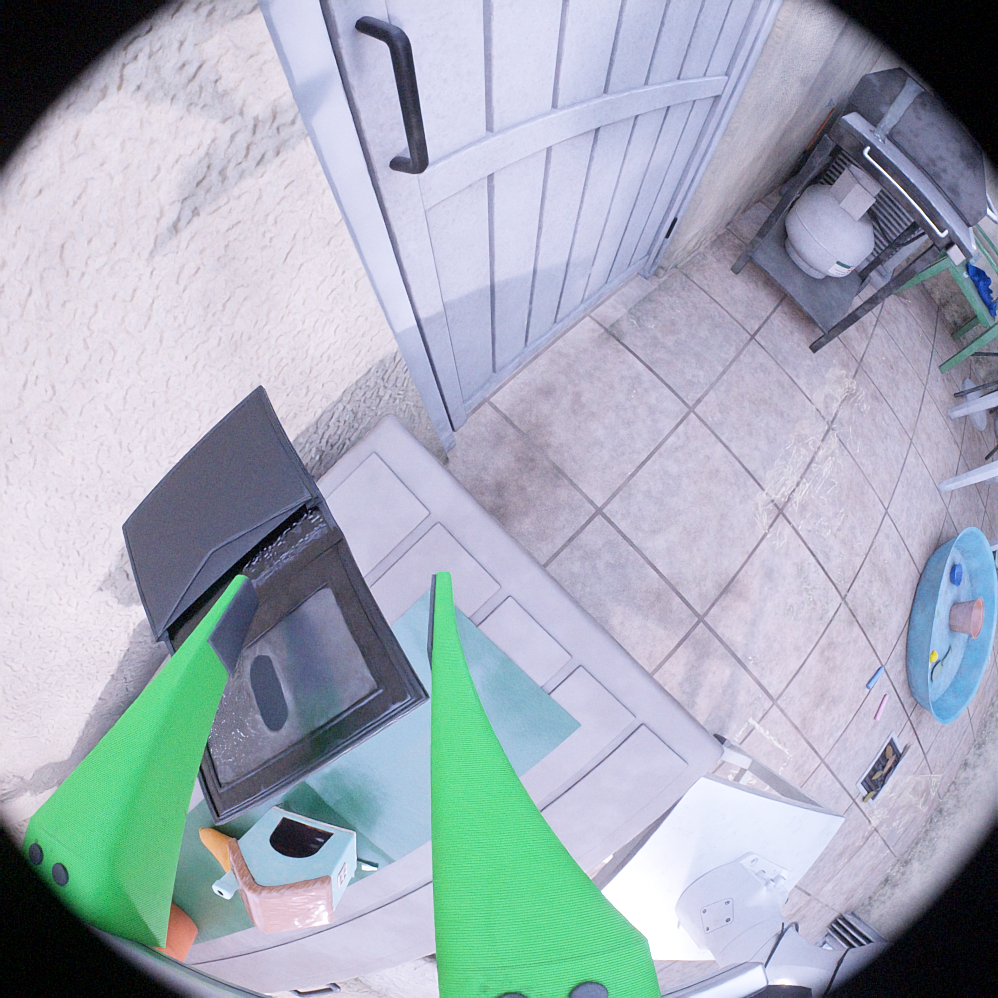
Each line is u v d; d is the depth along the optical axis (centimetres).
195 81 8.0
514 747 35.6
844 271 88.0
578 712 36.2
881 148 31.6
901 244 70.5
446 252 43.2
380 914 31.0
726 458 102.2
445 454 92.8
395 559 38.9
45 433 14.8
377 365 45.0
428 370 61.1
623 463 101.8
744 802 39.7
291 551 11.3
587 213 57.2
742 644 94.0
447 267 45.9
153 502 11.7
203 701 6.6
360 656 9.1
